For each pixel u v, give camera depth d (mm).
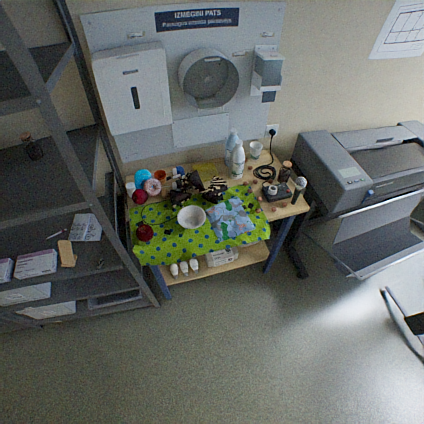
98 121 1031
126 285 1357
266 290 1819
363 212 1384
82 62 819
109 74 775
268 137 1423
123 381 1383
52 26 702
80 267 1104
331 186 1177
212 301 1770
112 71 770
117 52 760
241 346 1555
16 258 1115
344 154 1247
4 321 1480
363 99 1362
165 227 1116
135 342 1559
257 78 1016
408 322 1498
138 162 1302
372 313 1648
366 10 939
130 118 940
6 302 1190
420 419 1256
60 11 656
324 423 1234
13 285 1019
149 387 1368
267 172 1337
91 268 1103
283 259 1986
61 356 1455
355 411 1267
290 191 1217
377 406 1281
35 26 690
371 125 1574
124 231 1280
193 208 1130
